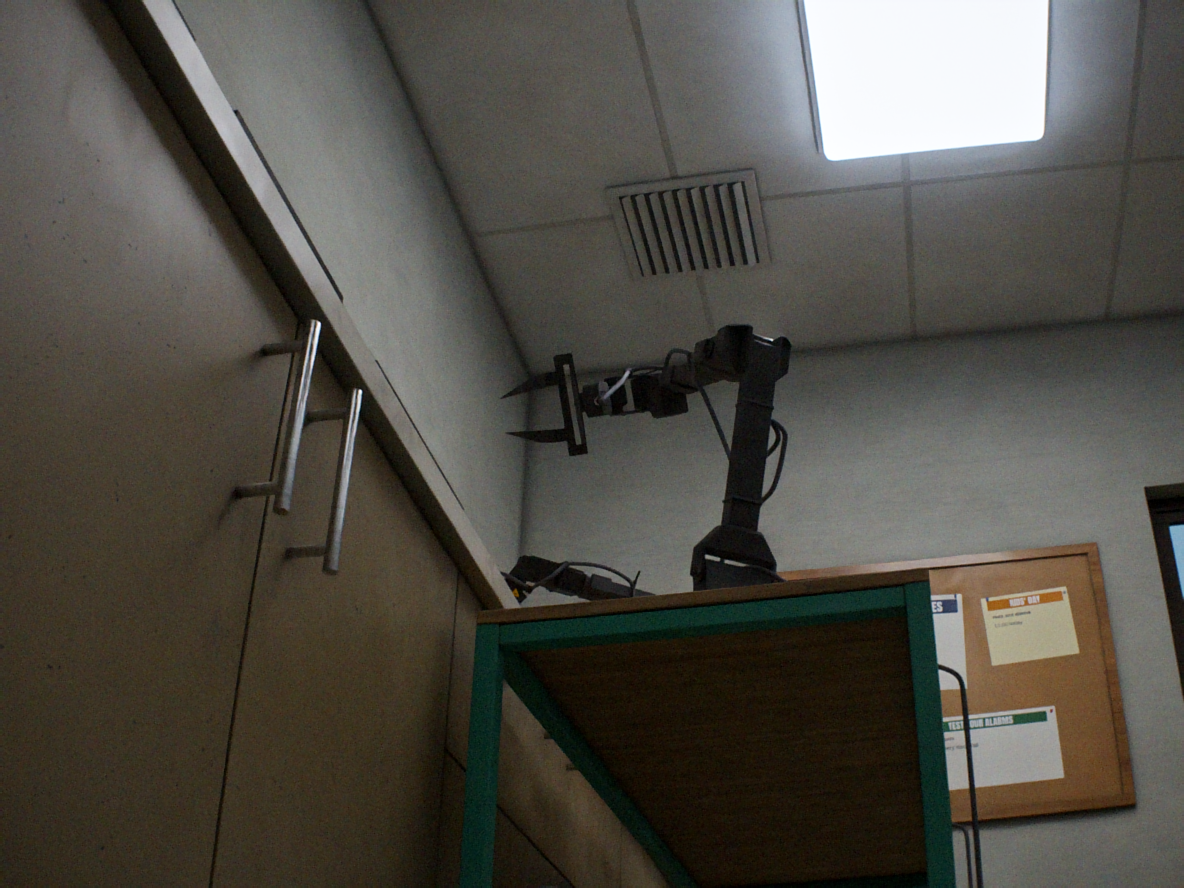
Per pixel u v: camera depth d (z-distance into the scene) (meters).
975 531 3.719
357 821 1.115
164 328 0.877
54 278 0.748
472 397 3.672
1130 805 3.194
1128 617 3.477
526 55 3.206
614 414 1.988
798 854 2.118
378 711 1.195
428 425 3.273
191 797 0.844
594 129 3.414
